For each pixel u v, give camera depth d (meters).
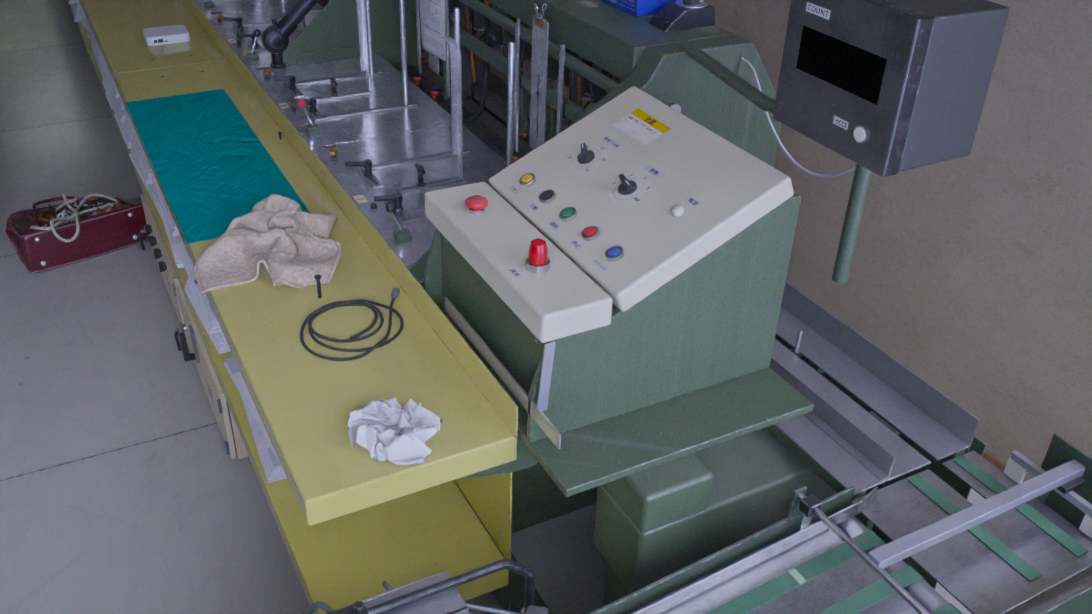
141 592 2.252
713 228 1.496
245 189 2.305
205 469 2.617
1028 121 2.332
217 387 2.525
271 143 2.546
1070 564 1.522
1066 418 2.423
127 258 3.568
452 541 2.004
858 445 1.724
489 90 3.257
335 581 1.904
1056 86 2.245
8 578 2.272
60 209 3.648
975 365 2.646
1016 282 2.467
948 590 1.472
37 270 3.436
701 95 1.969
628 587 1.697
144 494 2.528
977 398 2.665
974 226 2.545
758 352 1.708
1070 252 2.310
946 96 1.338
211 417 2.805
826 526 1.573
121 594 2.245
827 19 1.379
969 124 1.392
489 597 2.276
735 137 2.069
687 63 1.913
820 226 3.076
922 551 1.539
